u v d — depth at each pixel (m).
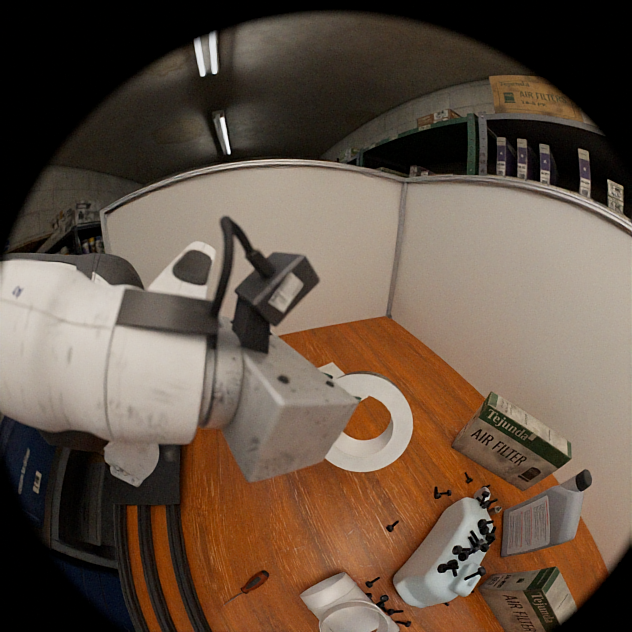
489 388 0.593
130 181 0.932
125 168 0.607
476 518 0.209
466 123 0.282
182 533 0.242
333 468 0.441
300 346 0.843
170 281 0.077
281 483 0.401
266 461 0.091
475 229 0.475
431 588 0.130
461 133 0.373
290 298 0.110
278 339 0.185
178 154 1.017
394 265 0.915
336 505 0.366
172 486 0.308
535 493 0.293
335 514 0.349
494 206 0.370
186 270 0.088
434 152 0.677
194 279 0.090
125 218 0.309
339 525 0.328
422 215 0.657
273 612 0.146
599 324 0.182
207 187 0.417
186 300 0.071
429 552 0.211
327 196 0.609
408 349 0.850
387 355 0.810
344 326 0.990
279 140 1.485
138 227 0.364
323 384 0.127
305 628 0.121
